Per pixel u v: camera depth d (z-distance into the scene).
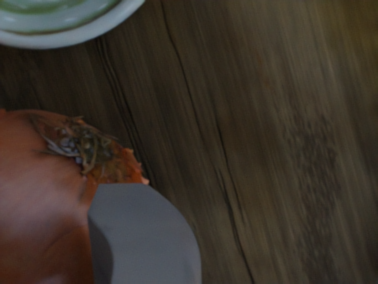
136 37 0.299
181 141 0.307
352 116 0.290
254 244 0.312
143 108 0.306
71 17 0.285
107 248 0.198
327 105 0.291
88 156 0.264
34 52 0.310
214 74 0.297
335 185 0.299
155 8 0.295
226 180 0.307
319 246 0.306
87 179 0.260
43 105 0.315
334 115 0.292
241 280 0.317
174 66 0.299
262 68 0.292
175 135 0.307
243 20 0.289
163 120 0.306
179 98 0.302
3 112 0.276
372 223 0.299
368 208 0.298
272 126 0.298
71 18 0.285
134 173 0.276
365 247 0.303
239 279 0.317
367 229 0.300
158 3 0.294
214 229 0.314
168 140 0.308
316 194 0.301
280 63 0.291
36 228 0.249
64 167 0.259
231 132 0.302
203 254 0.318
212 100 0.300
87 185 0.259
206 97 0.300
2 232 0.249
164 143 0.308
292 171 0.301
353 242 0.303
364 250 0.303
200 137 0.305
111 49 0.303
